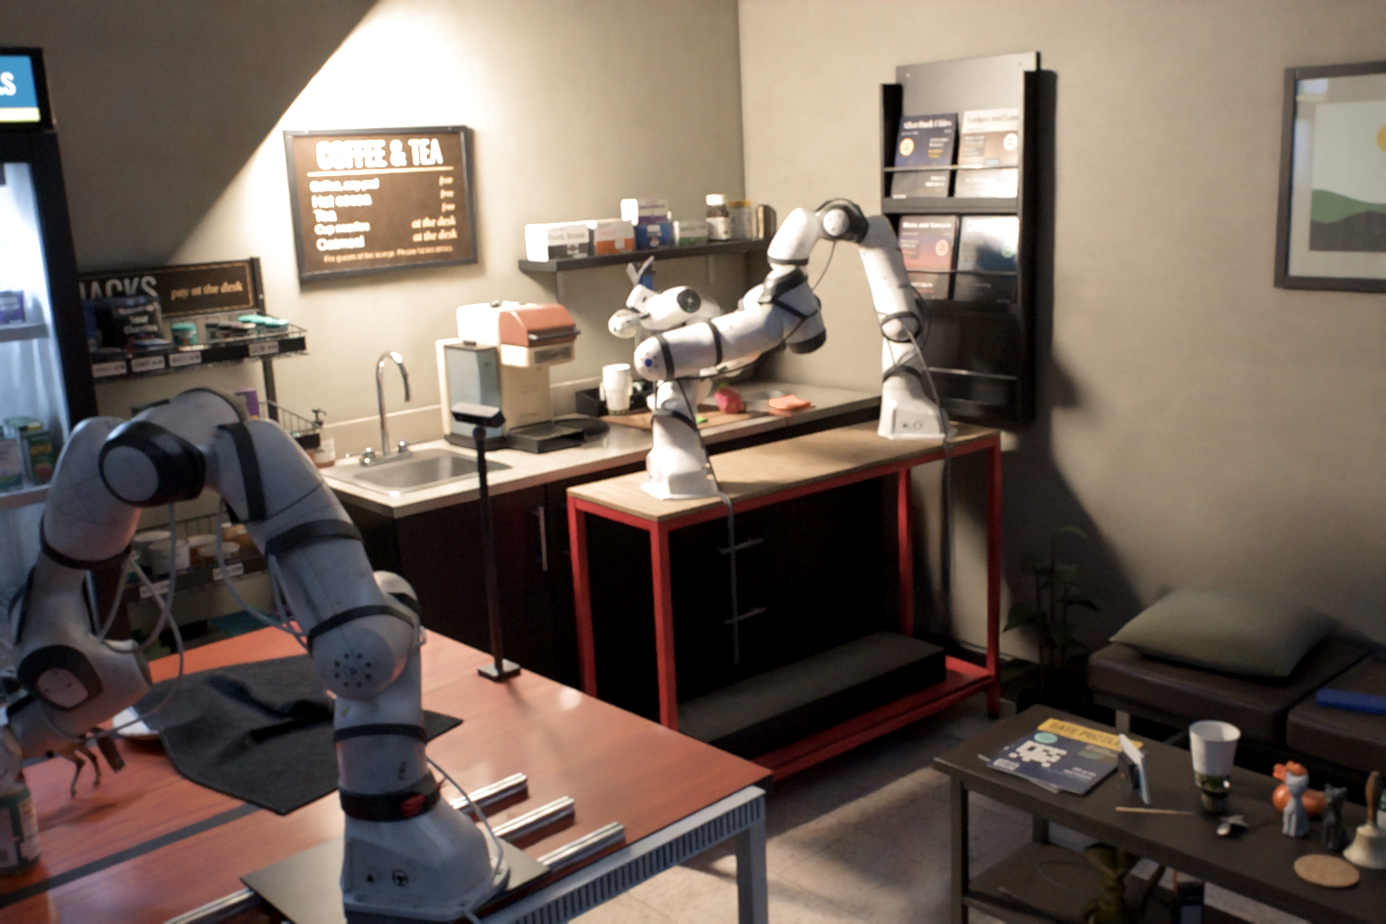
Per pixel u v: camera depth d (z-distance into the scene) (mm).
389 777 1657
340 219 3621
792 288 3123
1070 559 3898
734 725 3458
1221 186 3357
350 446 3722
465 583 3351
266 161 3472
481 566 3377
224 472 1567
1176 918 2612
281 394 3586
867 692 3728
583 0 4066
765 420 3976
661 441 3275
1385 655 3173
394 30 3663
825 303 4439
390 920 1632
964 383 4050
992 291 3854
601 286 4260
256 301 3447
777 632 4156
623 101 4219
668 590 3129
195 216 3368
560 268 3900
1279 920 2925
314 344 3631
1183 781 2625
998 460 3840
